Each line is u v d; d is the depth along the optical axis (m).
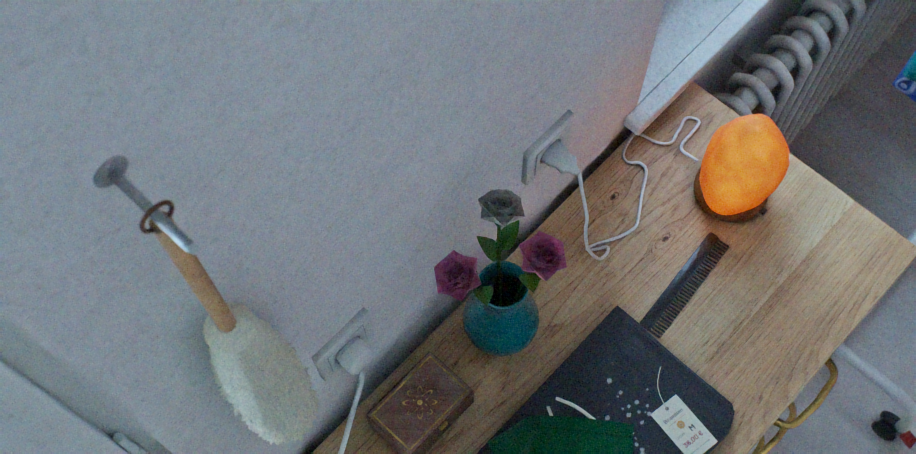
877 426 2.224
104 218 0.761
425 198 1.230
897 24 2.391
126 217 0.782
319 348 1.295
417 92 1.022
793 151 2.516
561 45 1.236
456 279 1.239
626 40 1.410
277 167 0.908
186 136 0.771
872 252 1.606
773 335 1.560
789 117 2.088
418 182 1.179
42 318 0.786
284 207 0.968
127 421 1.364
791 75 1.911
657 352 1.534
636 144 1.686
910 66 1.574
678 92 1.680
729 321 1.570
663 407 1.497
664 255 1.612
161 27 0.669
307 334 1.231
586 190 1.657
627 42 1.419
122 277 0.834
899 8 2.273
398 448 1.470
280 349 0.995
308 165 0.949
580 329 1.571
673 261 1.608
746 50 1.943
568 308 1.584
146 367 0.971
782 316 1.571
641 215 1.638
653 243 1.620
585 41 1.290
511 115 1.264
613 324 1.545
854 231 1.619
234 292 1.007
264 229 0.967
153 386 1.009
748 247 1.614
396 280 1.346
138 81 0.688
